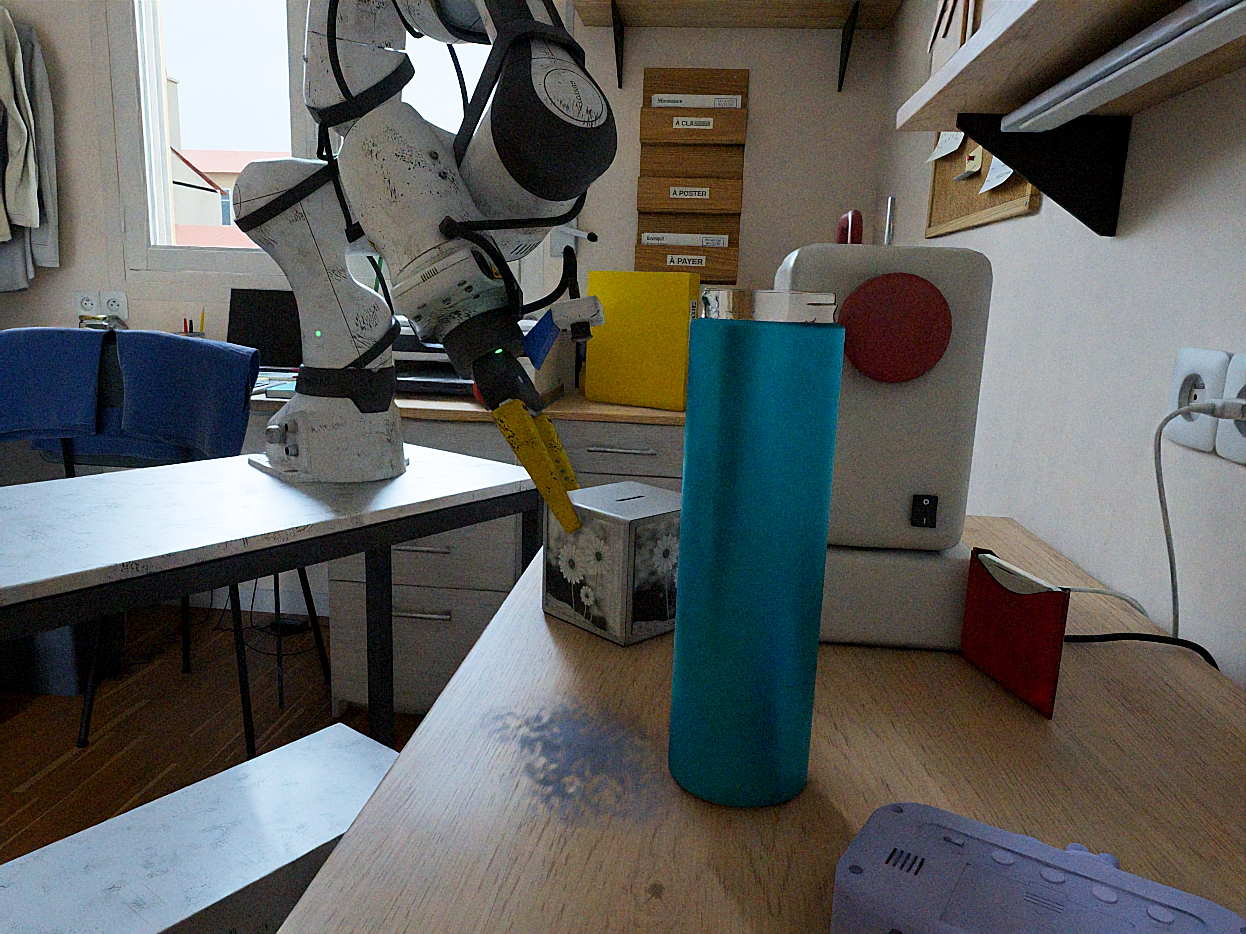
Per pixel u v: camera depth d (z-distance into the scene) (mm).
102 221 2493
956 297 587
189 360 1596
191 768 1801
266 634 2497
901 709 546
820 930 351
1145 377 818
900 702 555
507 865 384
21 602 701
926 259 587
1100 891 312
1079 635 661
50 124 2390
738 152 2280
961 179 1407
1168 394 775
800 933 349
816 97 2244
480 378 638
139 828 1079
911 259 588
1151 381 806
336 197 1035
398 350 2053
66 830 1587
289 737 1938
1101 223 893
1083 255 971
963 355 594
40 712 2007
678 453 2002
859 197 2280
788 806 437
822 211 2295
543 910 357
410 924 346
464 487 1093
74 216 2498
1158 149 818
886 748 497
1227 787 470
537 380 2069
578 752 479
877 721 529
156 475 1095
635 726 512
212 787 1172
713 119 2223
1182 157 774
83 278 2531
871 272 589
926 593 627
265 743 1910
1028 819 433
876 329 571
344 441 1093
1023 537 967
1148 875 394
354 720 2025
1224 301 698
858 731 516
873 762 481
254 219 1004
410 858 386
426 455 1291
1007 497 1170
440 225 643
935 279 586
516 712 523
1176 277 773
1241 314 675
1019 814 437
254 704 2083
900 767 477
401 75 1016
